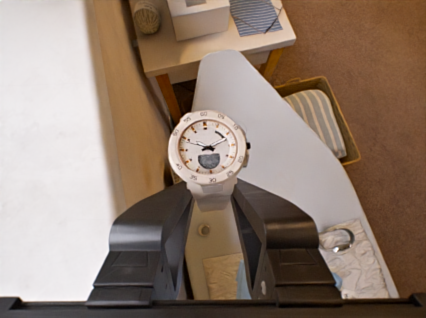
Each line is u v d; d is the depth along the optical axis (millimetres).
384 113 1401
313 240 69
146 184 424
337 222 392
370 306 58
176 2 572
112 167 180
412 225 1232
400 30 1558
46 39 201
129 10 793
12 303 58
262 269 76
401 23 1573
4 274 153
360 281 367
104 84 211
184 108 1305
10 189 168
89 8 224
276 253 69
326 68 1484
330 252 370
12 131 179
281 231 70
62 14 208
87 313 55
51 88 189
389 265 1182
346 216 395
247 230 110
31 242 158
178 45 641
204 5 569
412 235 1219
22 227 161
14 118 182
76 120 181
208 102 452
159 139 727
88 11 219
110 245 70
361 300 60
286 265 65
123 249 70
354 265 373
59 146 176
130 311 56
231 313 55
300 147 427
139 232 70
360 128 1376
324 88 1303
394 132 1369
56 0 213
